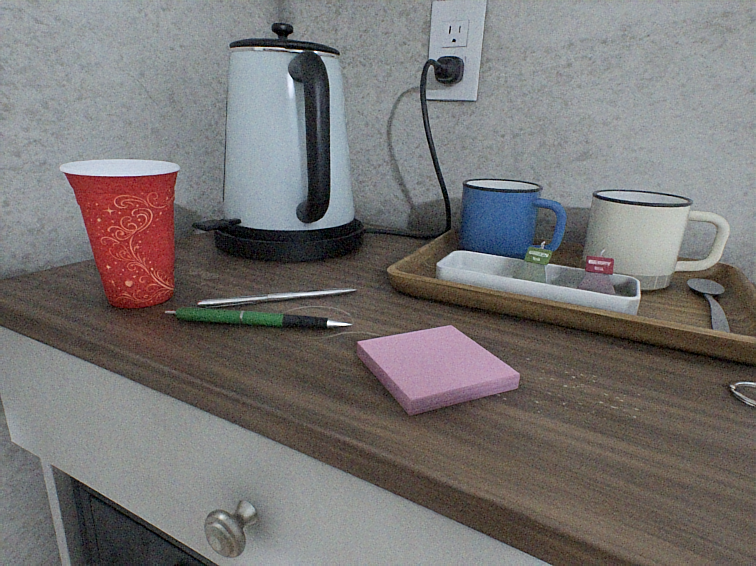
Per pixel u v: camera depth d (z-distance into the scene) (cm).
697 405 29.0
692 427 26.9
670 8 50.5
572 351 34.9
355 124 71.4
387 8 64.5
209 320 36.7
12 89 45.8
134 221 36.5
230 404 28.5
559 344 35.9
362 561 27.7
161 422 34.1
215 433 31.4
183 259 52.0
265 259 52.2
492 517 21.5
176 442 33.9
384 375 29.2
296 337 35.4
